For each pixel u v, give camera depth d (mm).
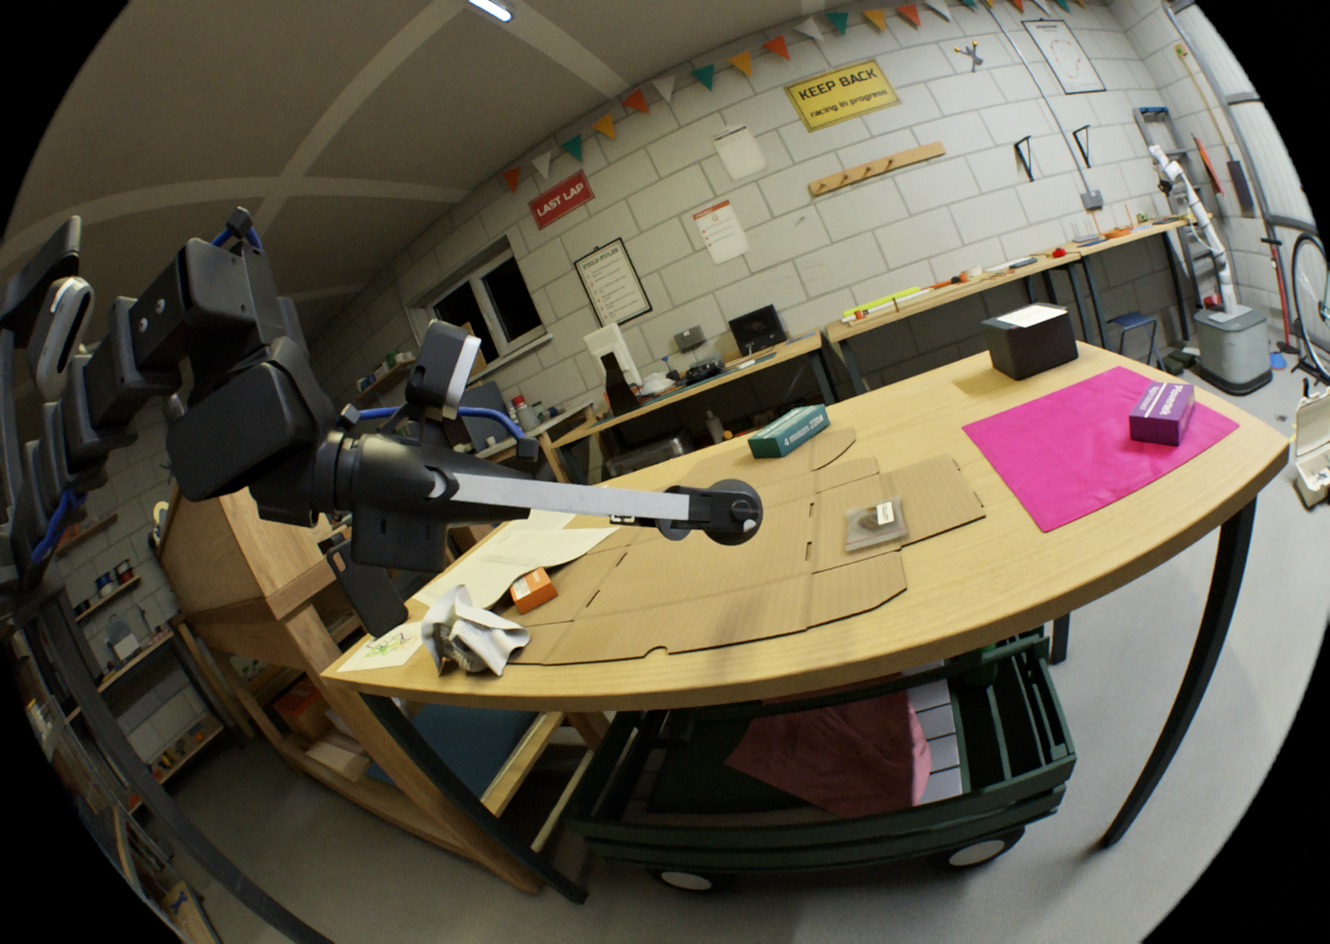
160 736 1329
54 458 80
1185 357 1311
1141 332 1687
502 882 799
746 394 2596
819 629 311
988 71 1564
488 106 1825
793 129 2065
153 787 141
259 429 151
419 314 3195
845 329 1822
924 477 435
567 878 716
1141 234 1146
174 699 1616
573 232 2591
